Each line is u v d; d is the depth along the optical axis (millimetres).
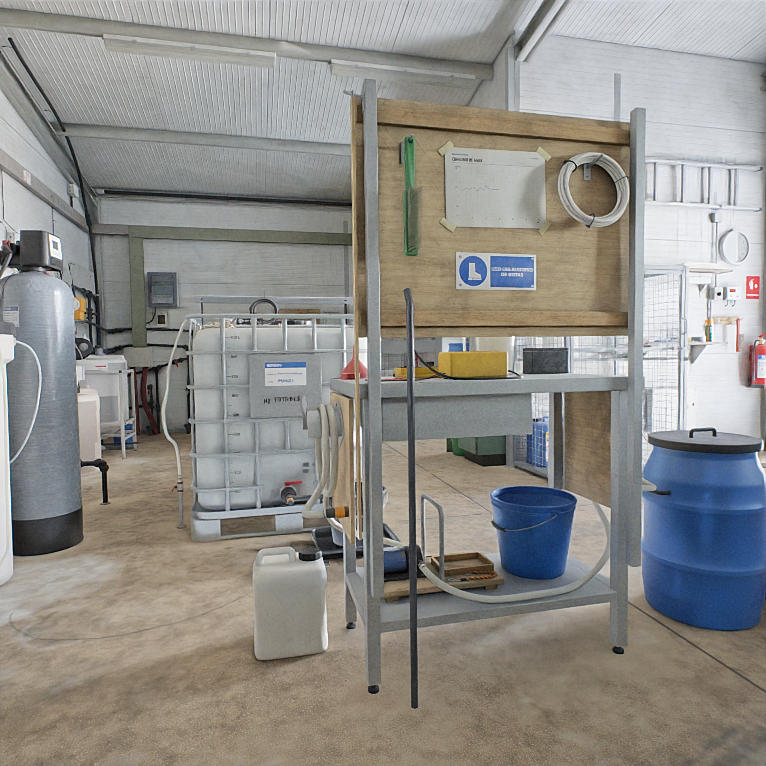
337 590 2133
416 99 5108
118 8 3883
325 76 4718
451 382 1447
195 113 5159
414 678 1404
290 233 6990
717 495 1743
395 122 1378
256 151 5884
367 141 1333
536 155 1489
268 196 6983
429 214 1429
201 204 6850
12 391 2517
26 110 4606
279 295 7125
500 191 1469
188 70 4561
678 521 1812
